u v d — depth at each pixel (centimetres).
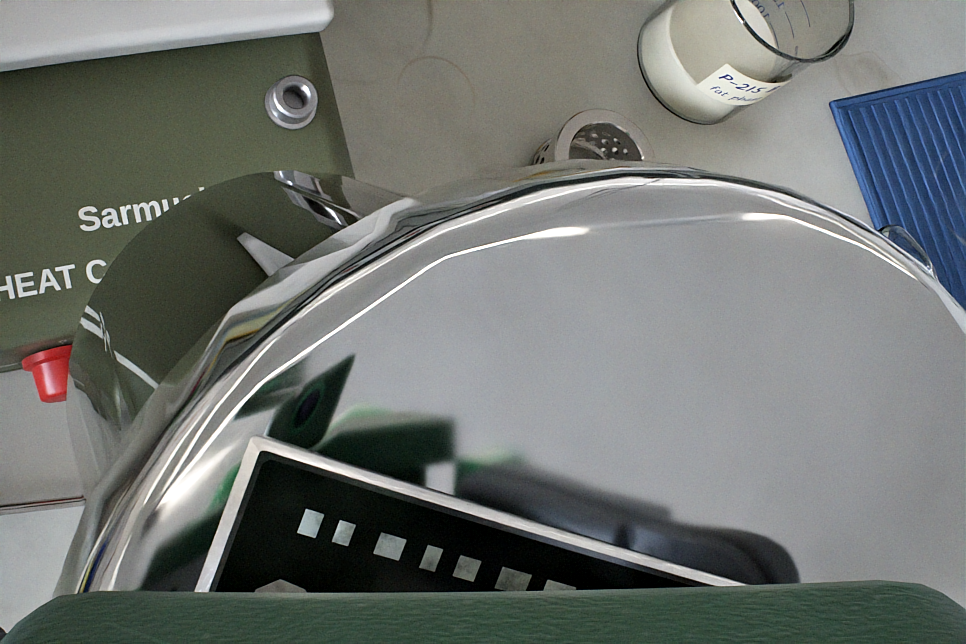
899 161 72.7
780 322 13.7
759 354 13.7
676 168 13.4
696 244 13.2
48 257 46.7
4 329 45.8
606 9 68.0
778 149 70.2
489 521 12.7
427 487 12.6
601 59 67.2
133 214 48.3
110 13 46.6
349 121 61.1
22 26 45.2
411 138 62.1
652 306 13.1
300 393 12.0
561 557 13.0
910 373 14.5
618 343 13.1
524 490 12.9
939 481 14.9
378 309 12.1
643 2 69.0
